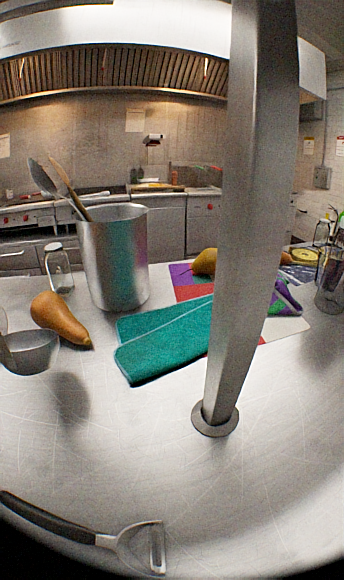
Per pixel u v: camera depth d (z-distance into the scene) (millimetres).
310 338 295
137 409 178
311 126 2509
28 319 269
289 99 70
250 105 69
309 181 2754
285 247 675
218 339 119
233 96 78
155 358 245
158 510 67
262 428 161
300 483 89
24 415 119
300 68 1359
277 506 69
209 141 2473
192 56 1636
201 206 1773
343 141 2088
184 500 82
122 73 1598
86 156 1967
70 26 648
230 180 91
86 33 723
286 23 55
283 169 81
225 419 166
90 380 201
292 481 93
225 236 100
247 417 177
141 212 380
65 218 1358
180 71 1771
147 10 787
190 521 59
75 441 118
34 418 122
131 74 1651
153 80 1776
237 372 126
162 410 182
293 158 81
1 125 1347
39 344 188
